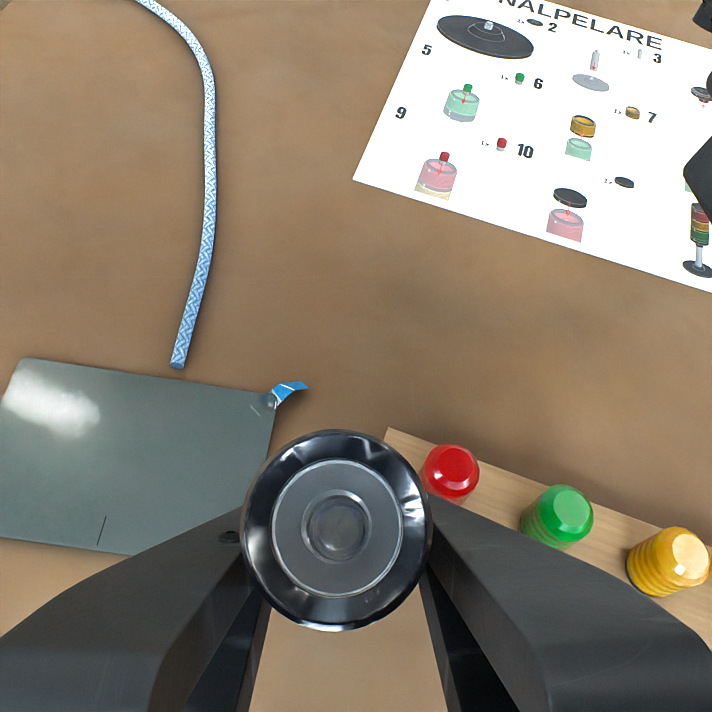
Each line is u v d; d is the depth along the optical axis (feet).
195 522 0.761
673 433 0.912
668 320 1.014
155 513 0.761
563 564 0.302
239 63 1.201
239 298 0.941
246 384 0.873
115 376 0.843
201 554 0.321
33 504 0.750
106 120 1.089
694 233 1.114
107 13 1.229
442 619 0.374
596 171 1.164
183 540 0.341
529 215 1.090
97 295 0.915
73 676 0.216
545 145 1.183
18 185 0.997
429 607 0.398
